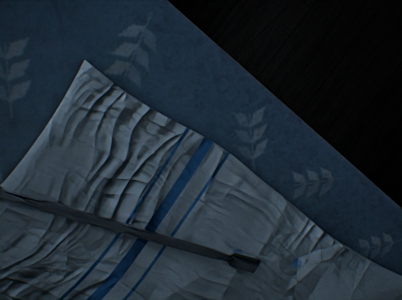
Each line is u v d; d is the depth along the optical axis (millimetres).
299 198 196
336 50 1203
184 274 186
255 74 1146
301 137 188
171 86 163
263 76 1155
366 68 1250
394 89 1301
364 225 213
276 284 203
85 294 174
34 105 150
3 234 156
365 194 208
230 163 177
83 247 168
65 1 144
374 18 1213
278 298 206
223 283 194
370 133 1317
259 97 177
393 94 1305
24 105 149
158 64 160
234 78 171
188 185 174
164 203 173
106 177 163
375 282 219
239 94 173
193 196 176
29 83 148
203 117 171
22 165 152
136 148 163
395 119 1333
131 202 169
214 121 173
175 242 171
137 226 173
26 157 151
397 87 1302
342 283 213
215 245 187
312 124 1244
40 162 153
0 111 147
